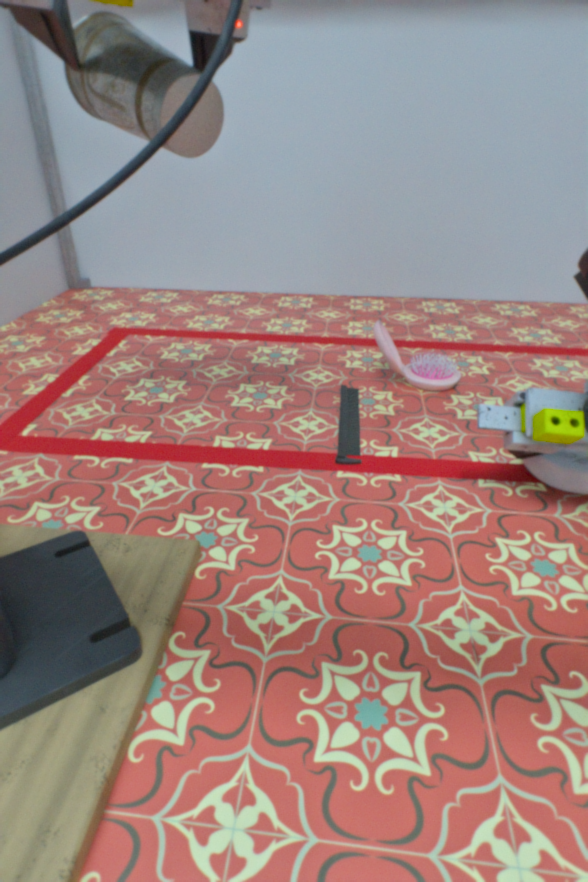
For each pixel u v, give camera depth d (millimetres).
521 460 527
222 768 276
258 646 340
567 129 843
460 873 238
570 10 770
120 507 462
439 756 281
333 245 976
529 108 835
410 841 248
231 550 416
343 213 946
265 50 837
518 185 891
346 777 272
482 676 322
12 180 867
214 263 1018
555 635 348
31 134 909
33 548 381
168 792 266
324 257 989
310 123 880
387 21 800
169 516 451
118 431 574
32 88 888
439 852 245
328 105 864
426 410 617
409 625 354
